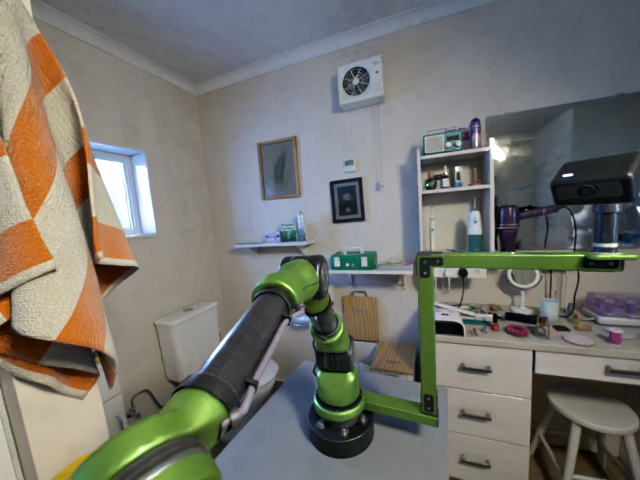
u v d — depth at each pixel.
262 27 1.360
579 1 1.115
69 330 0.328
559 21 1.149
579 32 1.130
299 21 1.338
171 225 1.712
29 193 0.323
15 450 0.403
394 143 1.478
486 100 1.292
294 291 0.296
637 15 1.056
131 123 1.485
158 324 1.535
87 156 0.413
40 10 1.105
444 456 0.570
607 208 0.400
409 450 0.592
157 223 1.608
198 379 0.173
